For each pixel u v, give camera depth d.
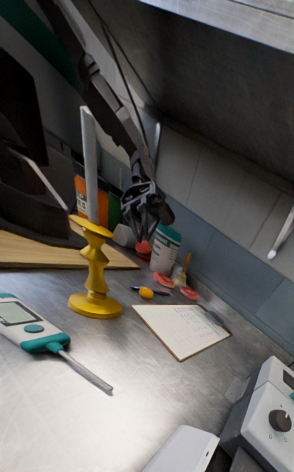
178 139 0.508
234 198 0.485
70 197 0.572
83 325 0.230
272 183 0.423
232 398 0.287
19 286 0.220
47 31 0.367
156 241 0.513
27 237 0.293
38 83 0.400
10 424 0.123
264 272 0.518
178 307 0.453
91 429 0.147
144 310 0.342
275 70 0.217
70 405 0.152
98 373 0.190
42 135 0.398
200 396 0.252
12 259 0.236
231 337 0.517
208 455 0.121
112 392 0.182
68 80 0.428
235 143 0.403
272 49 0.200
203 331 0.425
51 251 0.306
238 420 0.193
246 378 0.360
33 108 0.362
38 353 0.170
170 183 0.579
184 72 0.315
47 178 0.505
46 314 0.210
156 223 0.352
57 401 0.149
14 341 0.157
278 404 0.187
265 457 0.158
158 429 0.180
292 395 0.206
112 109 0.262
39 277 0.253
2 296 0.179
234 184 0.471
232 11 0.188
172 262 0.578
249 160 0.431
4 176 0.260
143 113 0.537
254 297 0.568
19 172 0.263
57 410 0.144
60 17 0.201
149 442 0.165
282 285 0.503
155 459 0.129
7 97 0.329
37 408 0.138
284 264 0.478
